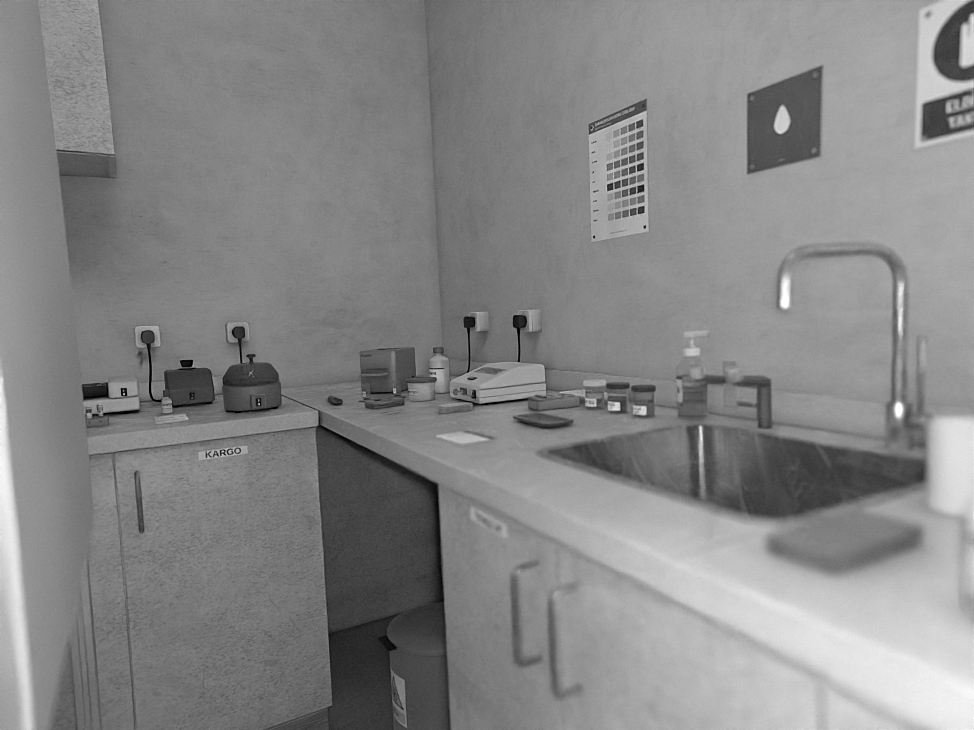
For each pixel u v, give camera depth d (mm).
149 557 1506
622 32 1531
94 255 1960
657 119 1455
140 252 2017
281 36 2185
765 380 1109
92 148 1690
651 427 1230
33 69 1056
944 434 680
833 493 1015
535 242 1914
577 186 1721
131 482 1479
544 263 1882
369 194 2360
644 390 1319
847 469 992
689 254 1404
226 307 2145
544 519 776
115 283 1990
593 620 757
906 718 424
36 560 645
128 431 1459
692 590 575
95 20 1680
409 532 2476
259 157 2171
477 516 995
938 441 686
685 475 1226
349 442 2341
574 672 800
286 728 1745
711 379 1159
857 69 1070
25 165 835
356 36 2307
